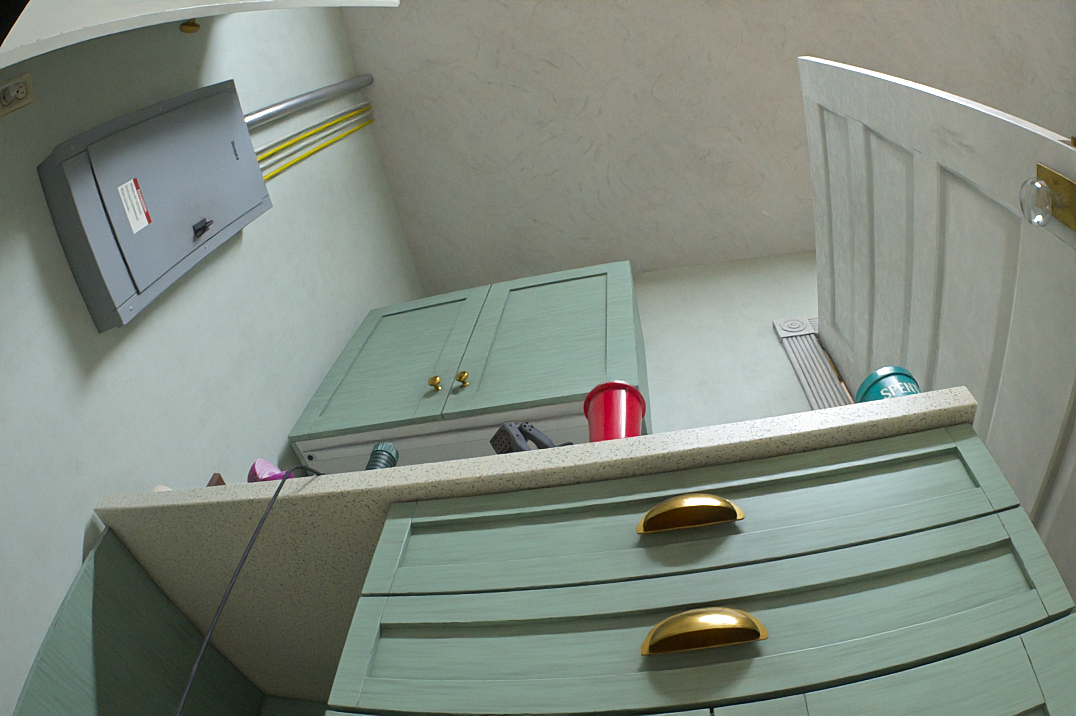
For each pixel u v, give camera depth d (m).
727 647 0.450
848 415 0.608
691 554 0.529
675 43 1.946
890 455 0.574
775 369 1.767
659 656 0.456
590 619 0.499
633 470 0.630
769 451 0.614
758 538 0.528
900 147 0.934
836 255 1.489
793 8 1.831
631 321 1.515
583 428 1.347
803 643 0.436
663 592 0.500
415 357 1.602
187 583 0.816
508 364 1.470
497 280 2.532
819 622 0.449
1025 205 0.576
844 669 0.399
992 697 0.336
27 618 0.527
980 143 0.642
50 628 0.551
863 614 0.443
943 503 0.505
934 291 0.923
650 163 2.231
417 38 1.919
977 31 1.770
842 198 1.330
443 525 0.629
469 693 0.444
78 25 0.320
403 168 2.233
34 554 0.583
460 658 0.484
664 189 2.293
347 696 0.450
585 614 0.496
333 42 1.786
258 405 1.332
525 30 1.920
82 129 0.716
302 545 0.724
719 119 2.117
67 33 0.301
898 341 1.154
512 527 0.610
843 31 1.865
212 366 1.166
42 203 0.640
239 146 1.148
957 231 0.792
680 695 0.415
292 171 1.554
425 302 1.893
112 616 0.697
